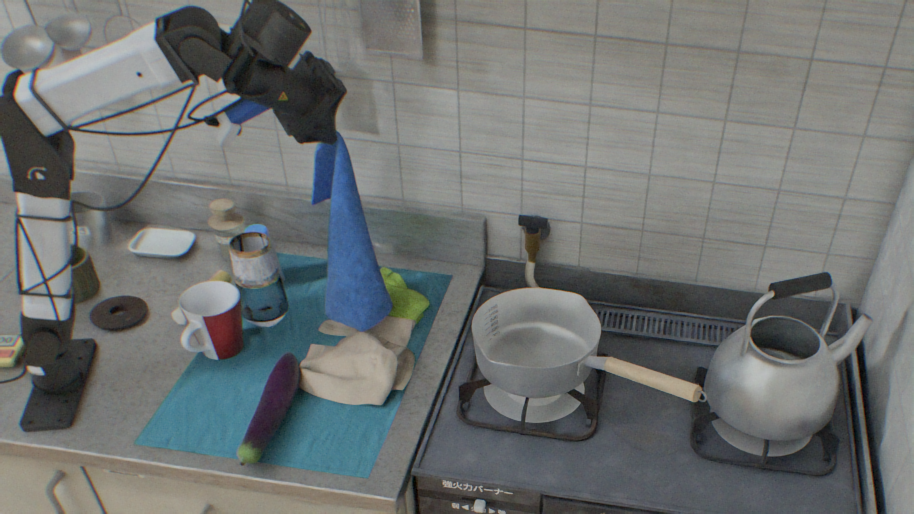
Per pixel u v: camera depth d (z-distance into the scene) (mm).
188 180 1622
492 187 1542
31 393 1334
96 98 1072
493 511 1318
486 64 1392
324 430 1322
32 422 1292
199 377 1391
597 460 1311
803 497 1279
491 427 1340
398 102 1459
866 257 1526
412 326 1488
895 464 1251
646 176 1483
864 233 1495
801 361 1243
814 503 1272
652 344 1509
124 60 1050
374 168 1551
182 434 1303
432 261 1646
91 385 1368
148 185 1628
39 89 1047
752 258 1561
